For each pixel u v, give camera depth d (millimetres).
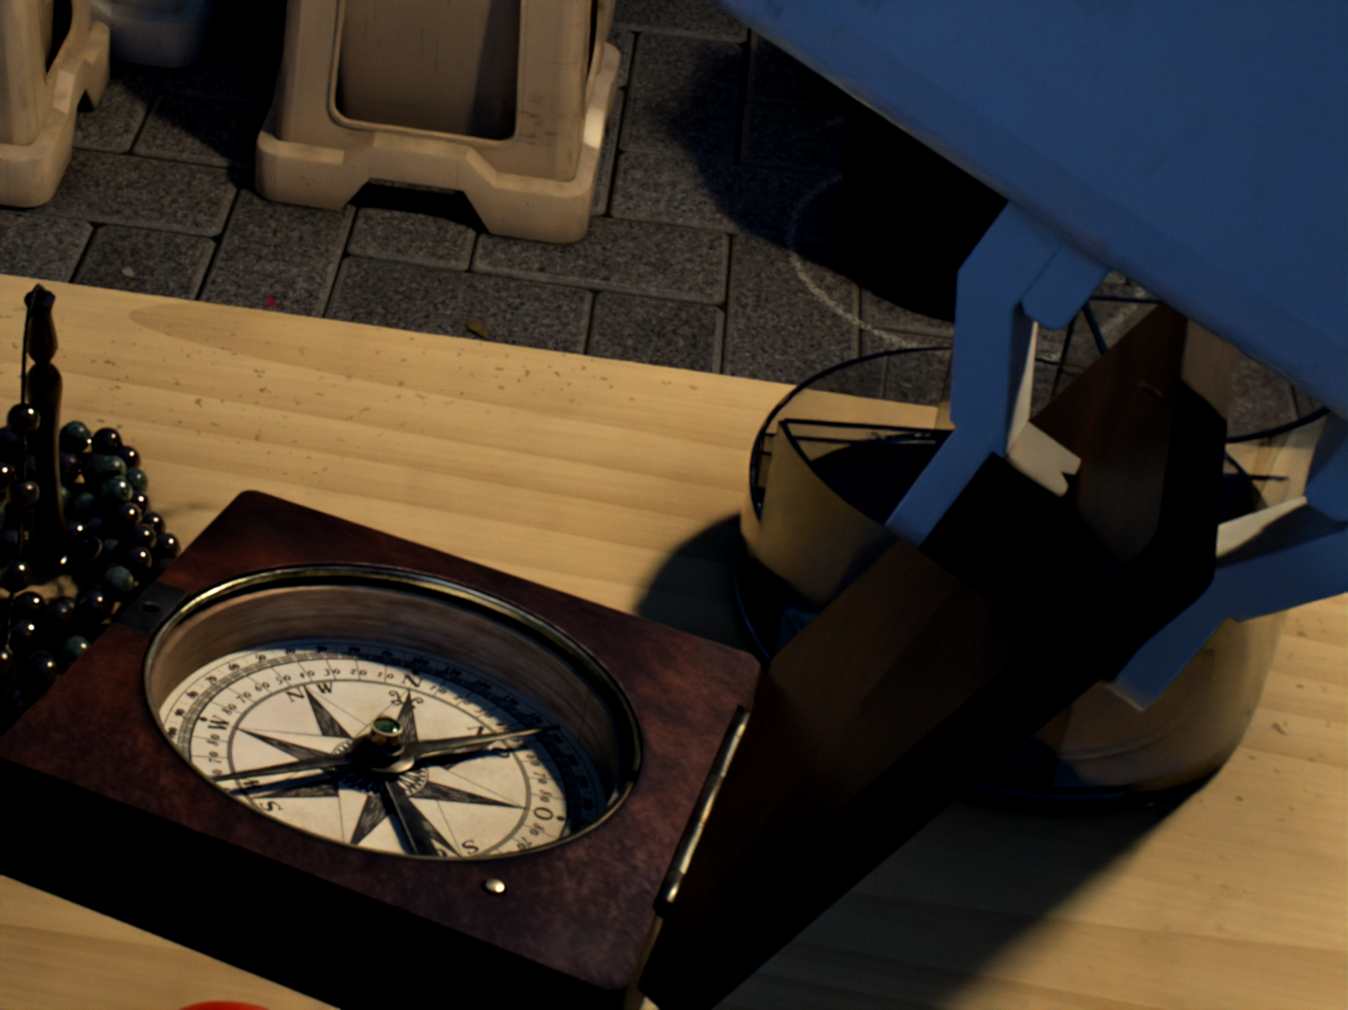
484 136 2118
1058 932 605
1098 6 276
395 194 2159
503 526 714
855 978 591
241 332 787
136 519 692
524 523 716
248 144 2220
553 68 2028
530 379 771
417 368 774
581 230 2102
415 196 2157
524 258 2086
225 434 745
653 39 2395
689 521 719
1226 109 273
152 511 701
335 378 769
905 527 307
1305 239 272
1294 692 673
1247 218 274
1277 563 288
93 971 584
